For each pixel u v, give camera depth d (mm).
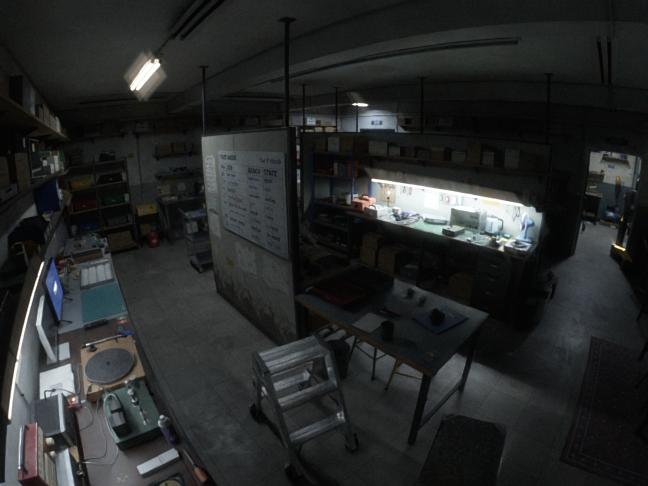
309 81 4509
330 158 5527
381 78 4207
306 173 5240
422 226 3849
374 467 1624
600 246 5374
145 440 957
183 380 2315
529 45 1992
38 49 1409
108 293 2126
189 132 5885
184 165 5984
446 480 1210
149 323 3081
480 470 1234
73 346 1449
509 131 5406
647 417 1328
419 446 1763
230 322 3245
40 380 1069
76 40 1507
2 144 1275
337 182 5549
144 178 5455
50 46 1442
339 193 5569
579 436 1556
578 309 3221
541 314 3016
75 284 2214
